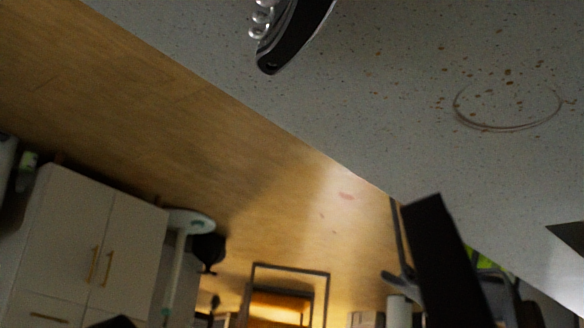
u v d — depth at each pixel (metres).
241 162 2.467
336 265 3.645
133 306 2.634
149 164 2.592
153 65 1.890
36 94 2.146
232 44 0.260
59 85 2.070
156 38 0.263
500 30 0.233
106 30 1.752
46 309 2.349
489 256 0.474
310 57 0.263
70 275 2.449
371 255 3.388
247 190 2.731
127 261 2.657
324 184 2.572
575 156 0.315
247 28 0.249
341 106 0.296
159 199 2.905
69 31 1.777
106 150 2.512
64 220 2.478
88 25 1.740
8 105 2.247
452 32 0.237
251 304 4.623
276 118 0.315
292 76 0.278
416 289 2.058
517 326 1.796
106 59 1.890
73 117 2.275
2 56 1.943
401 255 2.063
